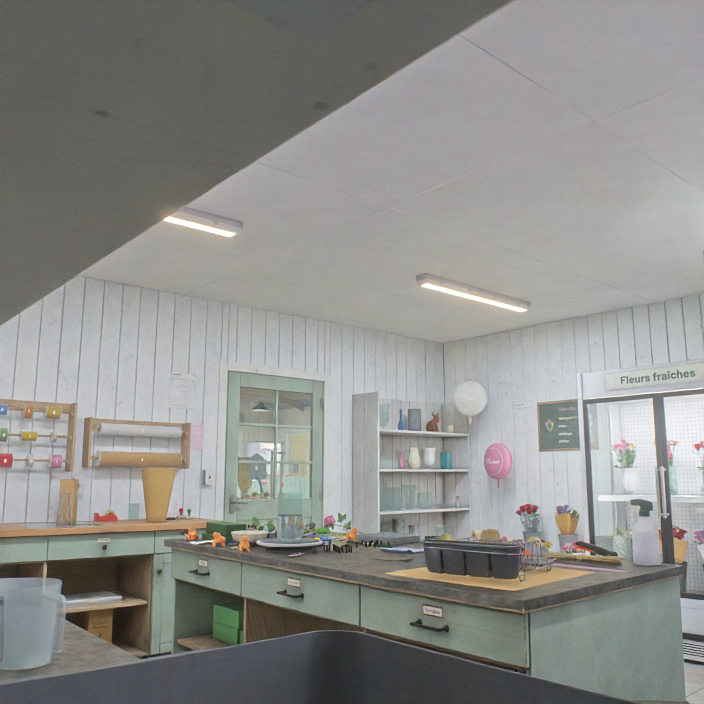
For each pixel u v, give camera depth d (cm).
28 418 442.0
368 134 277.4
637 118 262.3
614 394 490.0
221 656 49.5
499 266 454.6
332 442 606.2
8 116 20.8
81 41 17.1
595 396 501.4
